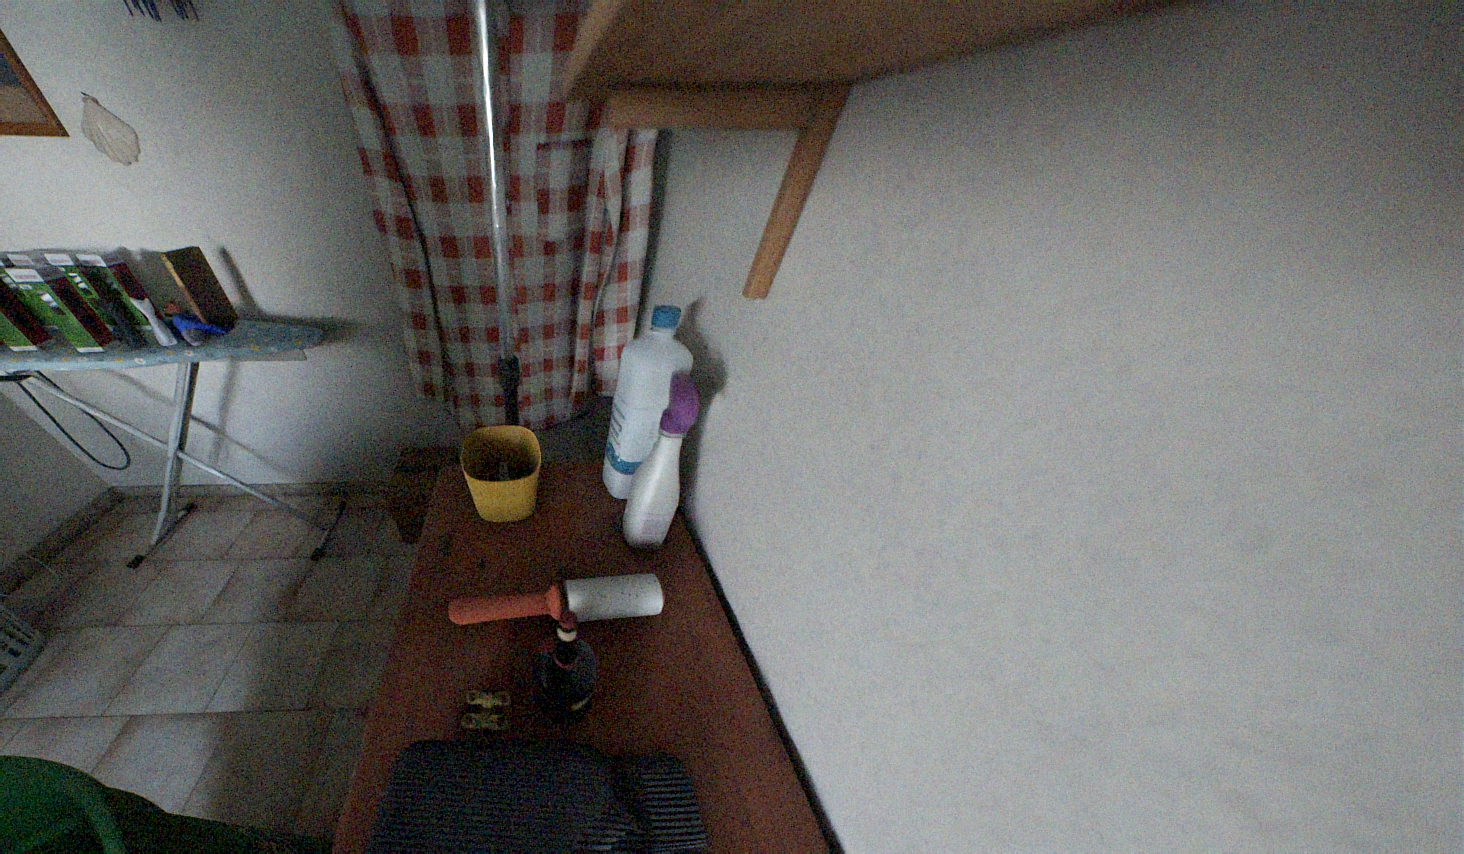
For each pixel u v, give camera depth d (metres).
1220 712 0.131
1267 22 0.120
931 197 0.221
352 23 0.465
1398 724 0.104
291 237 1.121
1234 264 0.126
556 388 0.858
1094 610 0.160
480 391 0.842
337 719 1.132
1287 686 0.119
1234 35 0.126
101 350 0.953
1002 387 0.189
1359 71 0.107
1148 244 0.144
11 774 0.396
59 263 0.968
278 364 1.404
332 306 1.263
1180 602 0.138
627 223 0.617
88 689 1.197
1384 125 0.104
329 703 1.165
